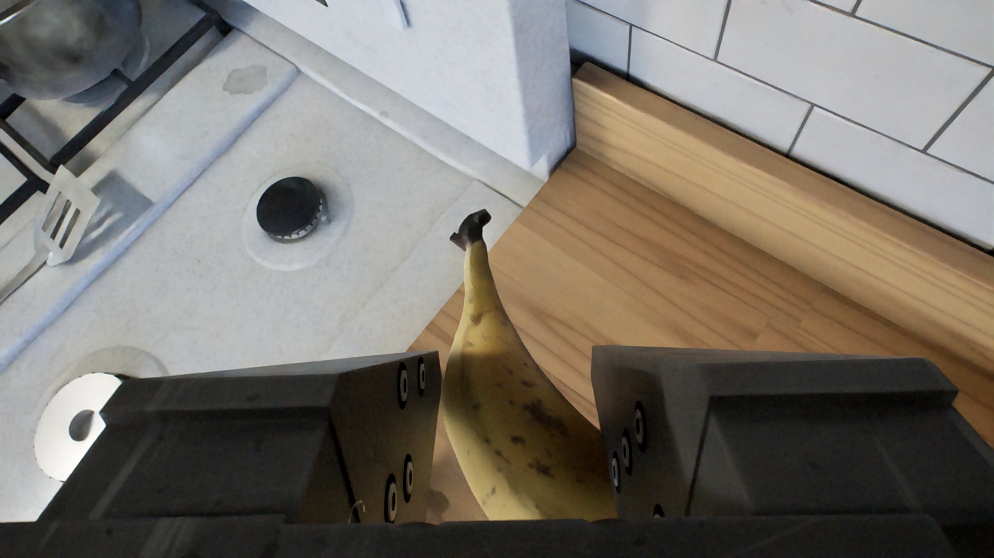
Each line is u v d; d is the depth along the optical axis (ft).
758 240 1.473
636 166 1.572
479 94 1.458
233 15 2.290
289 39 2.189
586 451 0.448
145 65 2.326
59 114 2.302
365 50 1.708
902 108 1.020
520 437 0.447
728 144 1.298
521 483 0.434
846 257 1.299
